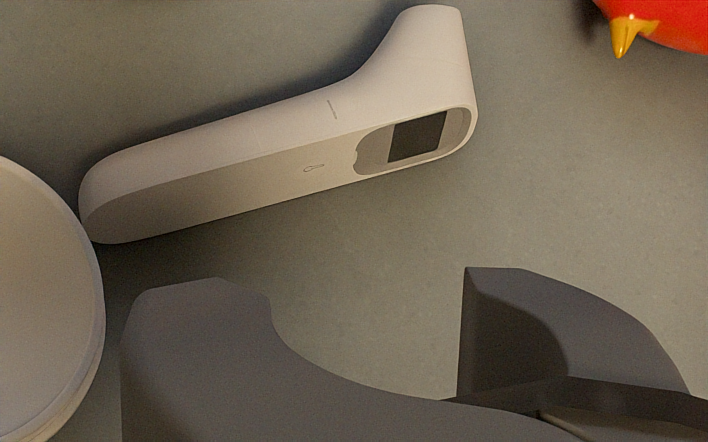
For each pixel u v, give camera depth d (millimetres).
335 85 460
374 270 474
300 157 449
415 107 452
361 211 479
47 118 472
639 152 503
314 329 464
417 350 467
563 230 489
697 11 476
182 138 443
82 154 470
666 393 199
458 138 480
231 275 465
